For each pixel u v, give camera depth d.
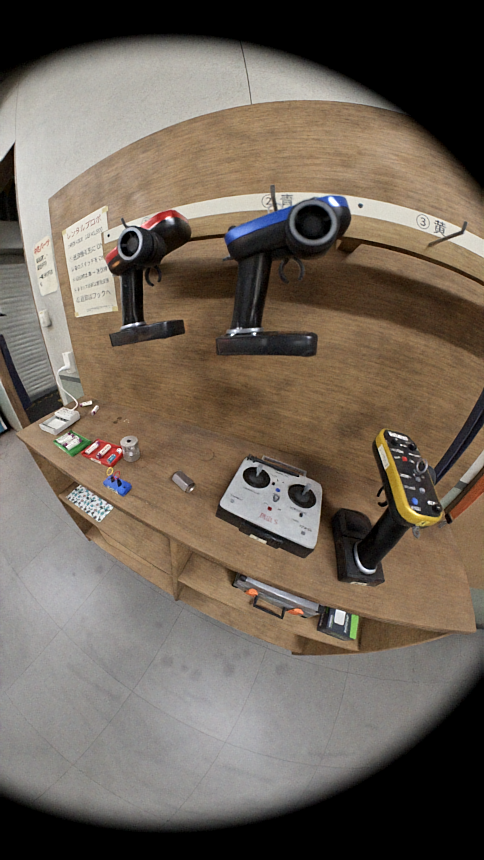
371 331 0.248
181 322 0.324
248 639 0.648
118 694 0.478
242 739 0.296
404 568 0.196
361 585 0.203
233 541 0.305
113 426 0.614
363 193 0.129
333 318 0.277
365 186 0.119
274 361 0.382
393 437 0.211
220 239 0.298
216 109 0.126
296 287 0.284
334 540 0.274
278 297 0.311
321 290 0.263
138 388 0.638
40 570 0.929
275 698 0.414
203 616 0.760
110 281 0.470
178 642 0.669
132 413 0.676
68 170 0.311
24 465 1.677
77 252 0.460
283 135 0.122
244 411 0.485
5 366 1.524
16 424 1.951
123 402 0.716
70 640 0.652
